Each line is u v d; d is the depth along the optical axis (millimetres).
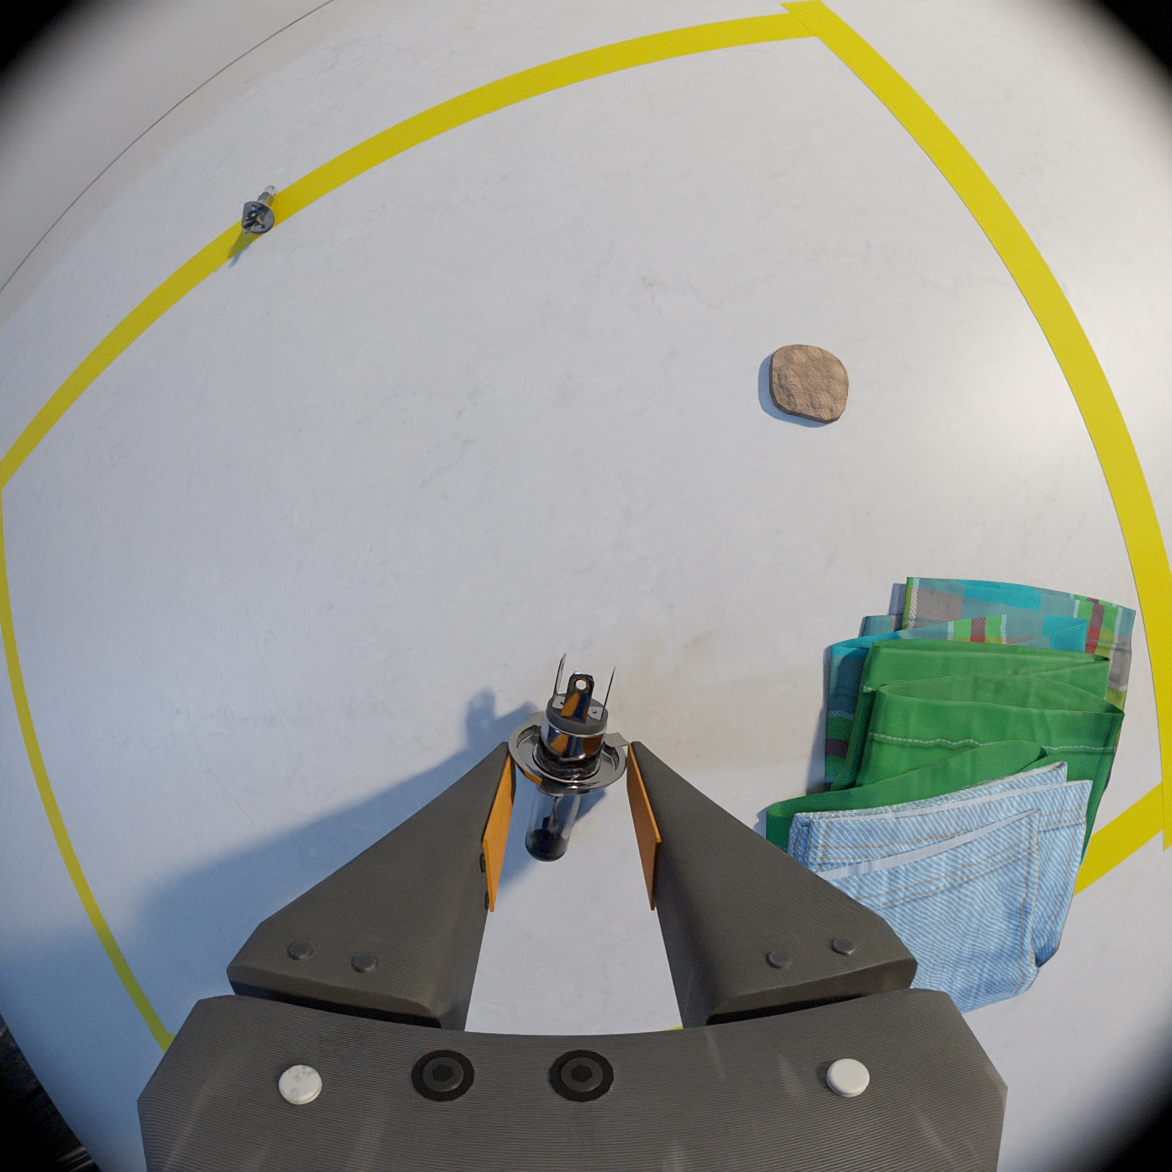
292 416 215
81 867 246
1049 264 164
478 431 201
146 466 231
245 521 218
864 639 177
